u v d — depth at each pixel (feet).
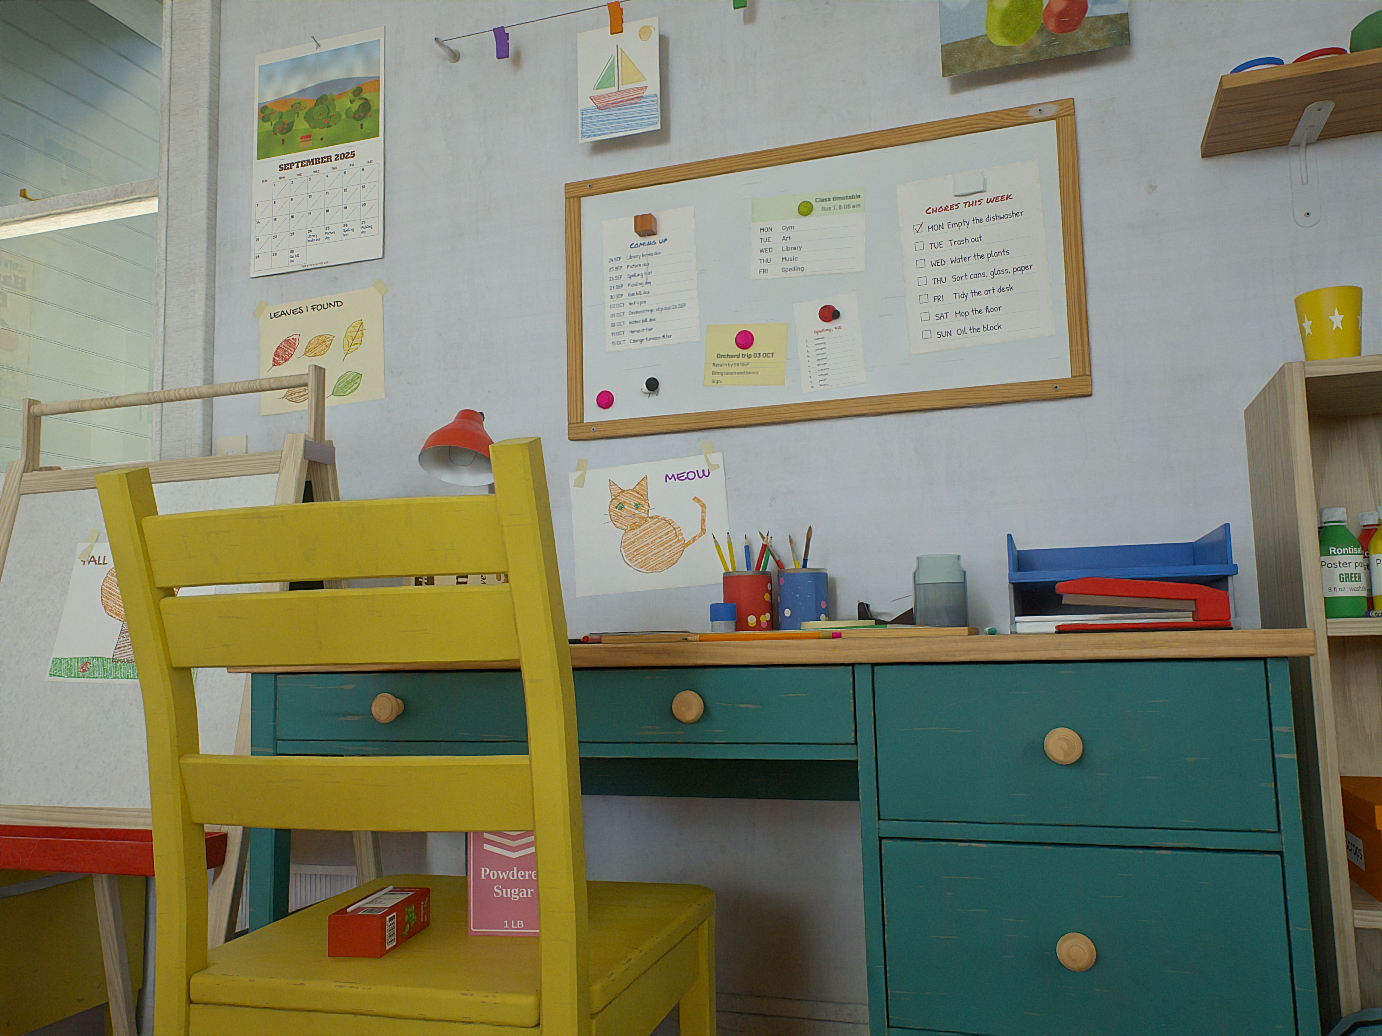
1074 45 5.413
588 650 3.984
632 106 6.158
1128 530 5.289
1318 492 5.028
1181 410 5.265
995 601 5.453
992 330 5.543
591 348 6.253
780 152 5.973
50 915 6.220
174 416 7.142
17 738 5.416
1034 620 3.936
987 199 5.615
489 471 5.900
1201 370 5.254
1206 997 3.303
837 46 5.996
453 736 4.191
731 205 6.063
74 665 5.431
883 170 5.806
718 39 6.227
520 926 3.513
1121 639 3.417
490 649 2.929
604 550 6.146
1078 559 5.284
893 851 3.632
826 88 5.993
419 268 6.721
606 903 3.928
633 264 6.217
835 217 5.863
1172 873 3.364
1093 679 3.487
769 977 5.632
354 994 3.051
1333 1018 4.119
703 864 5.798
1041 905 3.473
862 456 5.736
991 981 3.498
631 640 4.016
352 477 6.731
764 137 6.081
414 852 6.350
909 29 5.876
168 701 3.211
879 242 5.776
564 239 6.420
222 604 3.078
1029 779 3.519
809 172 5.937
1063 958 3.345
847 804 5.589
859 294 5.783
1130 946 3.381
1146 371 5.332
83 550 5.631
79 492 5.779
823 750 3.757
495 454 2.776
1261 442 4.791
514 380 6.437
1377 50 4.492
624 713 3.979
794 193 5.952
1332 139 5.171
